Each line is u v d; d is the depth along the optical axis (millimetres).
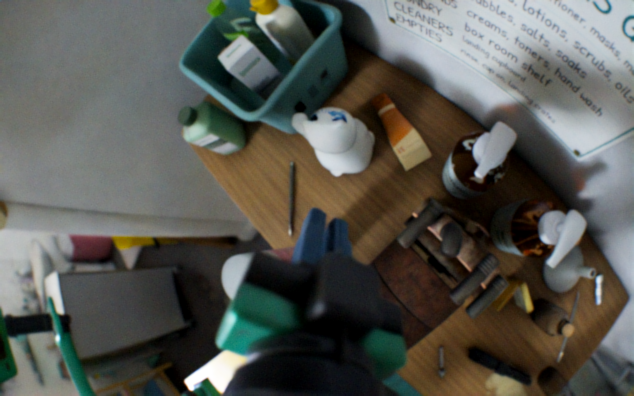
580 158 186
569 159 209
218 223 1080
